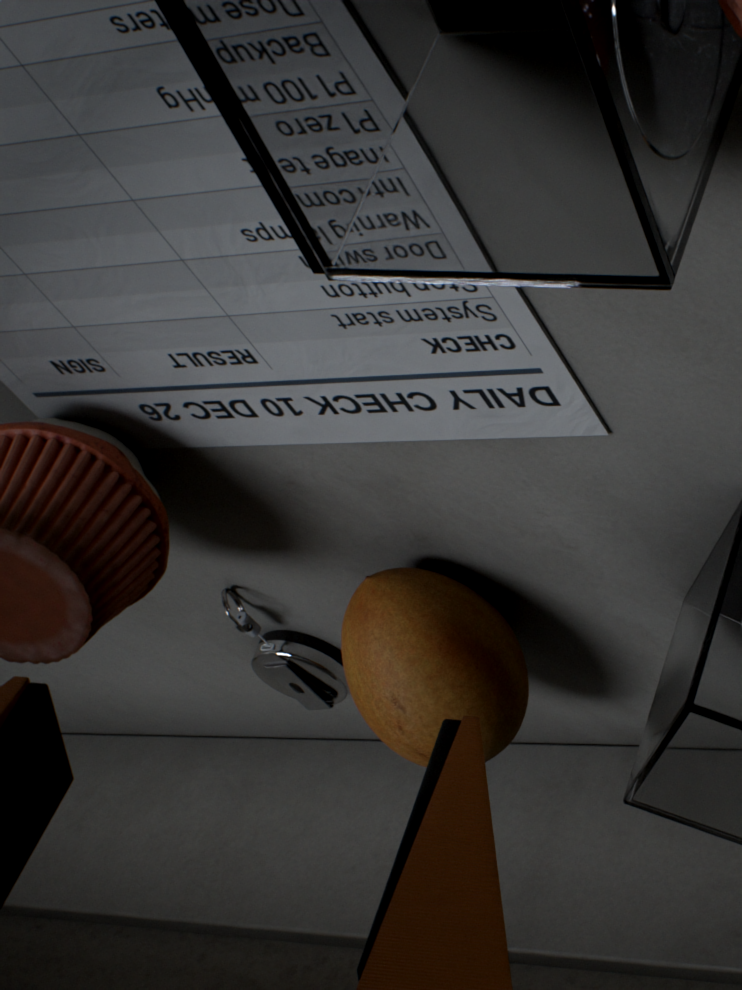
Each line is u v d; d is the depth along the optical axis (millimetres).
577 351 511
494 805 736
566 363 516
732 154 428
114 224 515
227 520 653
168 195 497
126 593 599
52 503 574
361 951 746
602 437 544
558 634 659
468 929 150
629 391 520
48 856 840
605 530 589
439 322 514
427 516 612
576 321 499
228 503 642
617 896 684
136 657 782
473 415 550
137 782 840
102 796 846
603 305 490
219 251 513
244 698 788
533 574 626
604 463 555
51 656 594
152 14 438
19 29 456
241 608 703
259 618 715
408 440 572
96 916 809
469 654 615
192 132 472
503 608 653
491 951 148
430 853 159
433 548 630
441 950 148
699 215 449
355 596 621
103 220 515
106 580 584
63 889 823
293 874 765
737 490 548
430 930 150
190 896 785
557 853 708
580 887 694
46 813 183
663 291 478
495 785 741
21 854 179
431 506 605
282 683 727
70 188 507
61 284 549
